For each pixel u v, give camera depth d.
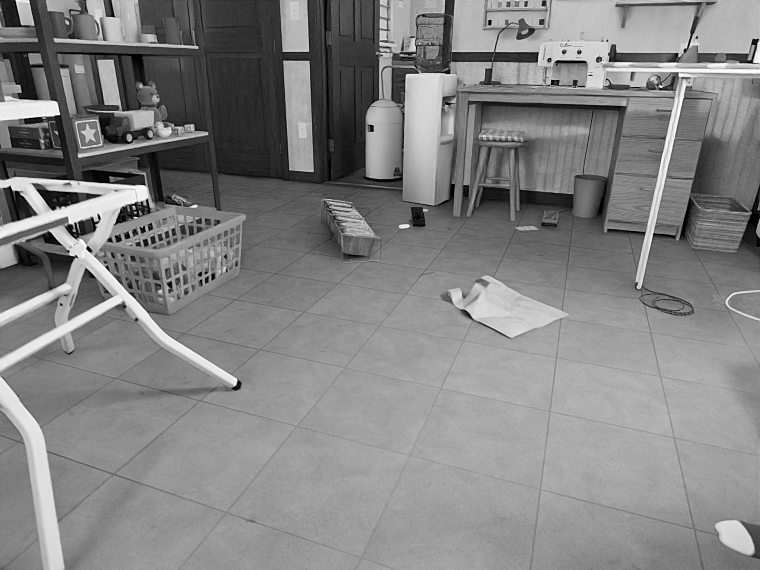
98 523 1.056
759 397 1.487
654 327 1.886
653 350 1.732
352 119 4.346
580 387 1.527
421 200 3.523
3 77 4.841
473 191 3.193
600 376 1.582
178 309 1.976
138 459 1.229
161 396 1.464
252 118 4.142
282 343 1.750
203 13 3.970
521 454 1.260
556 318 1.931
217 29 3.977
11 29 2.028
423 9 5.935
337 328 1.854
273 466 1.213
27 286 2.173
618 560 0.989
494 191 3.661
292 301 2.062
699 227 2.662
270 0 3.742
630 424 1.370
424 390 1.505
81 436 1.302
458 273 2.360
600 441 1.306
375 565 0.975
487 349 1.727
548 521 1.074
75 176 2.088
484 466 1.220
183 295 1.982
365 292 2.151
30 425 0.978
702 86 3.027
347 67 4.135
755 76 1.737
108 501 1.110
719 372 1.609
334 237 2.834
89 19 2.088
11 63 4.779
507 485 1.165
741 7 2.835
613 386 1.533
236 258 2.265
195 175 4.376
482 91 2.904
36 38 1.903
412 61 5.578
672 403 1.457
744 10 2.835
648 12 2.989
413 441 1.300
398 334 1.818
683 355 1.703
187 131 2.776
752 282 2.297
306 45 3.765
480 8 3.285
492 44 3.336
